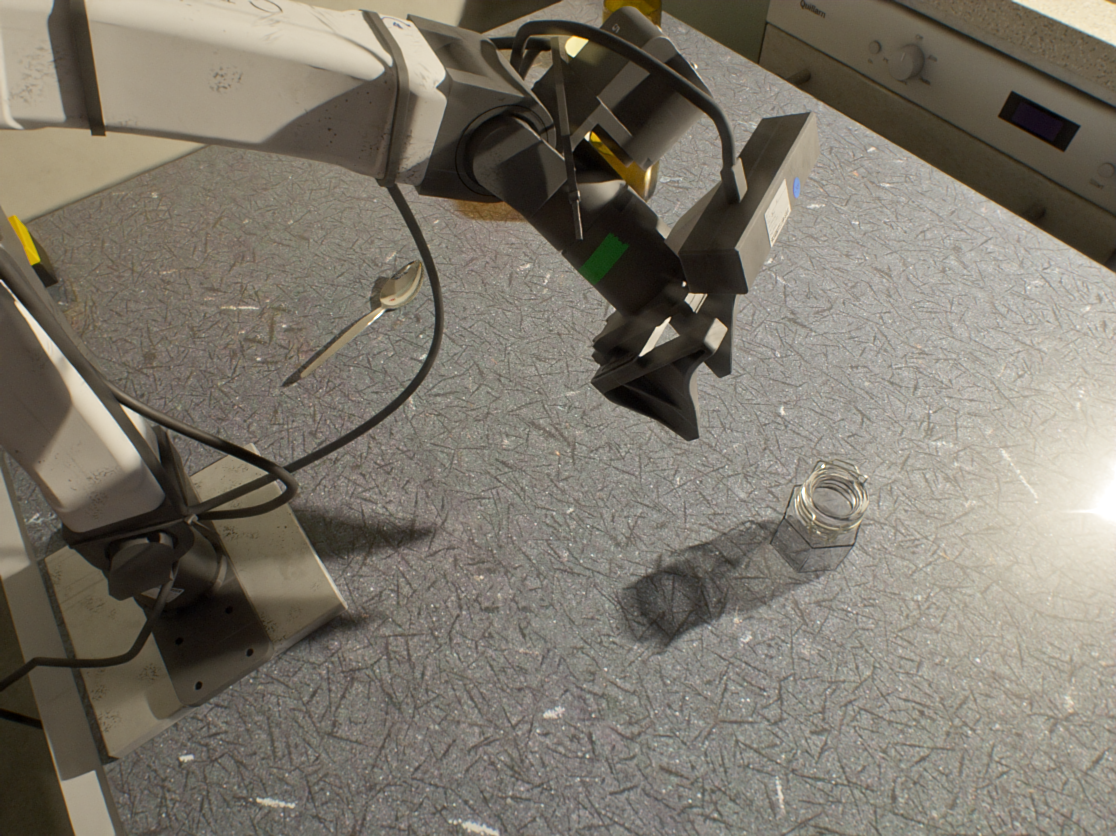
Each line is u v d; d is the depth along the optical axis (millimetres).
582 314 717
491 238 786
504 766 486
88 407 361
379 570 571
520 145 330
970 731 485
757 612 539
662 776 479
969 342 676
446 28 339
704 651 524
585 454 624
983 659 512
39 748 1222
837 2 948
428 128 310
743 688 508
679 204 805
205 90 269
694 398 437
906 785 469
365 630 544
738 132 876
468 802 475
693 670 517
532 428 642
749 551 567
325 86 286
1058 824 452
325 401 669
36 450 366
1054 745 478
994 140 867
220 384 686
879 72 950
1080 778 466
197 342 718
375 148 312
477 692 515
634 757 486
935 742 483
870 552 562
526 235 787
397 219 811
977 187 921
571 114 359
